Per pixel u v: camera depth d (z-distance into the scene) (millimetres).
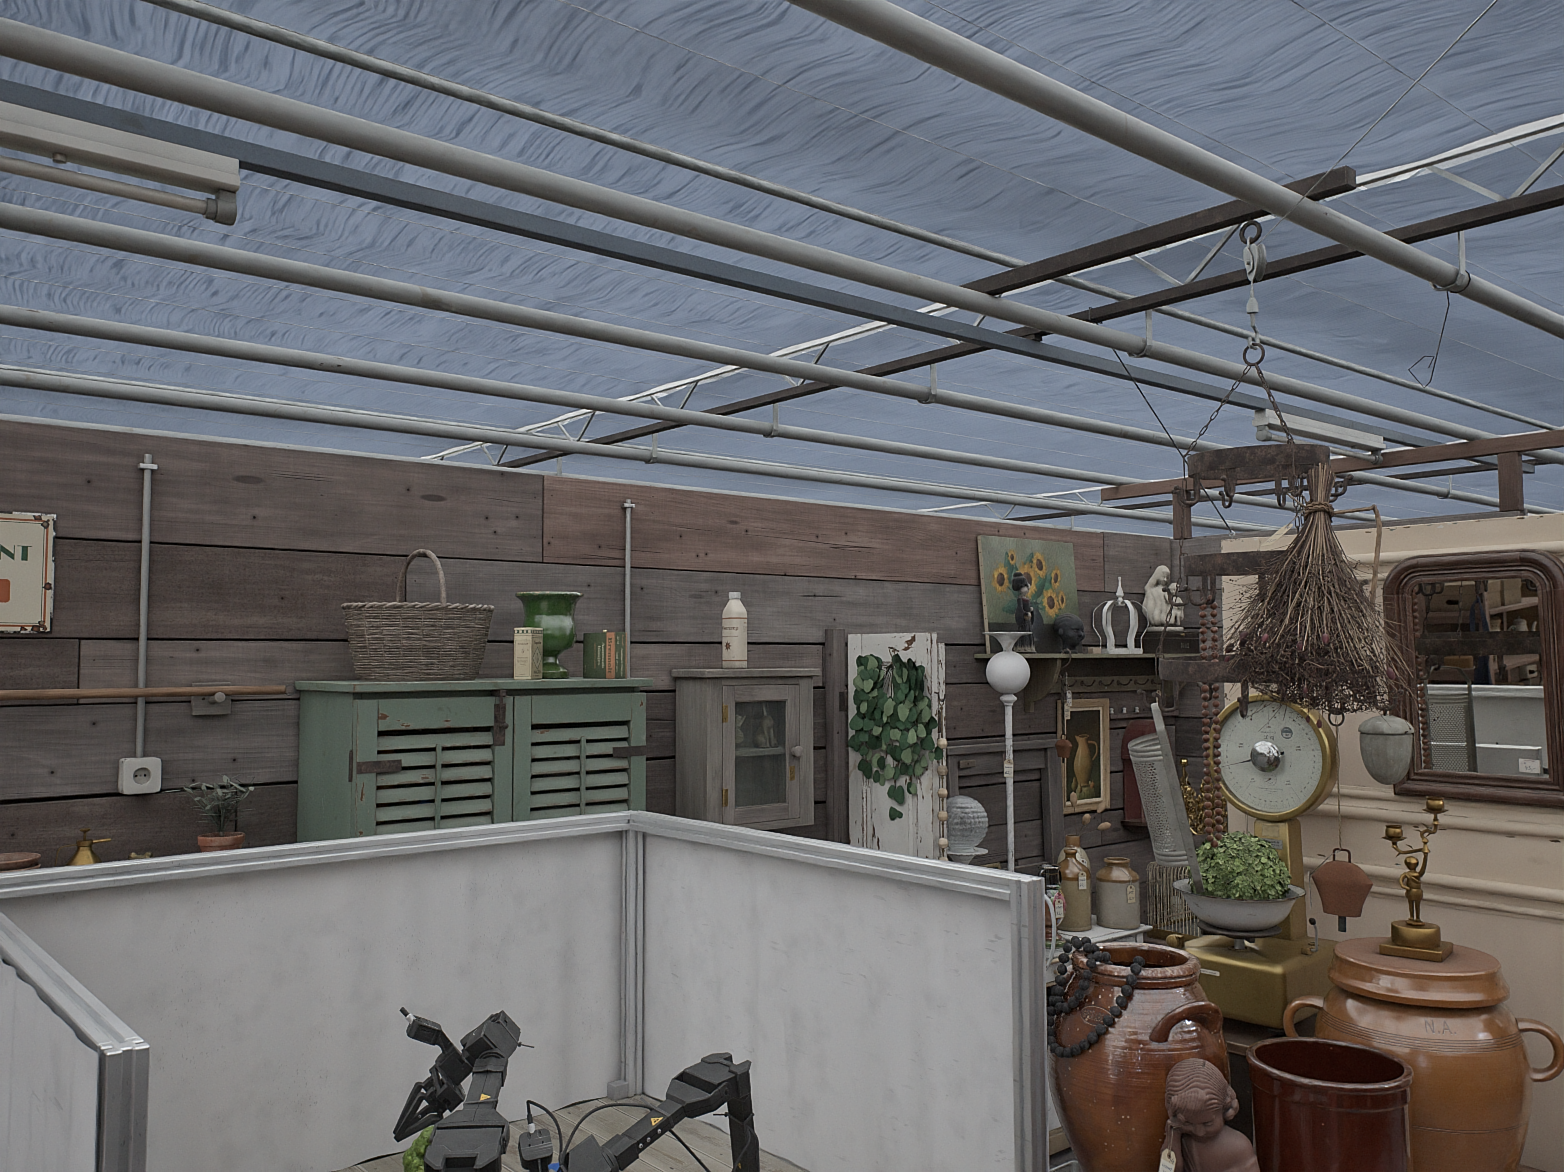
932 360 4033
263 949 2598
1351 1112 2088
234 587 3180
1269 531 5612
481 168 2189
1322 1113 2102
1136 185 2980
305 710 3231
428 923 2836
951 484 8124
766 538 4317
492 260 3522
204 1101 2515
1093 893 5396
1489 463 5893
